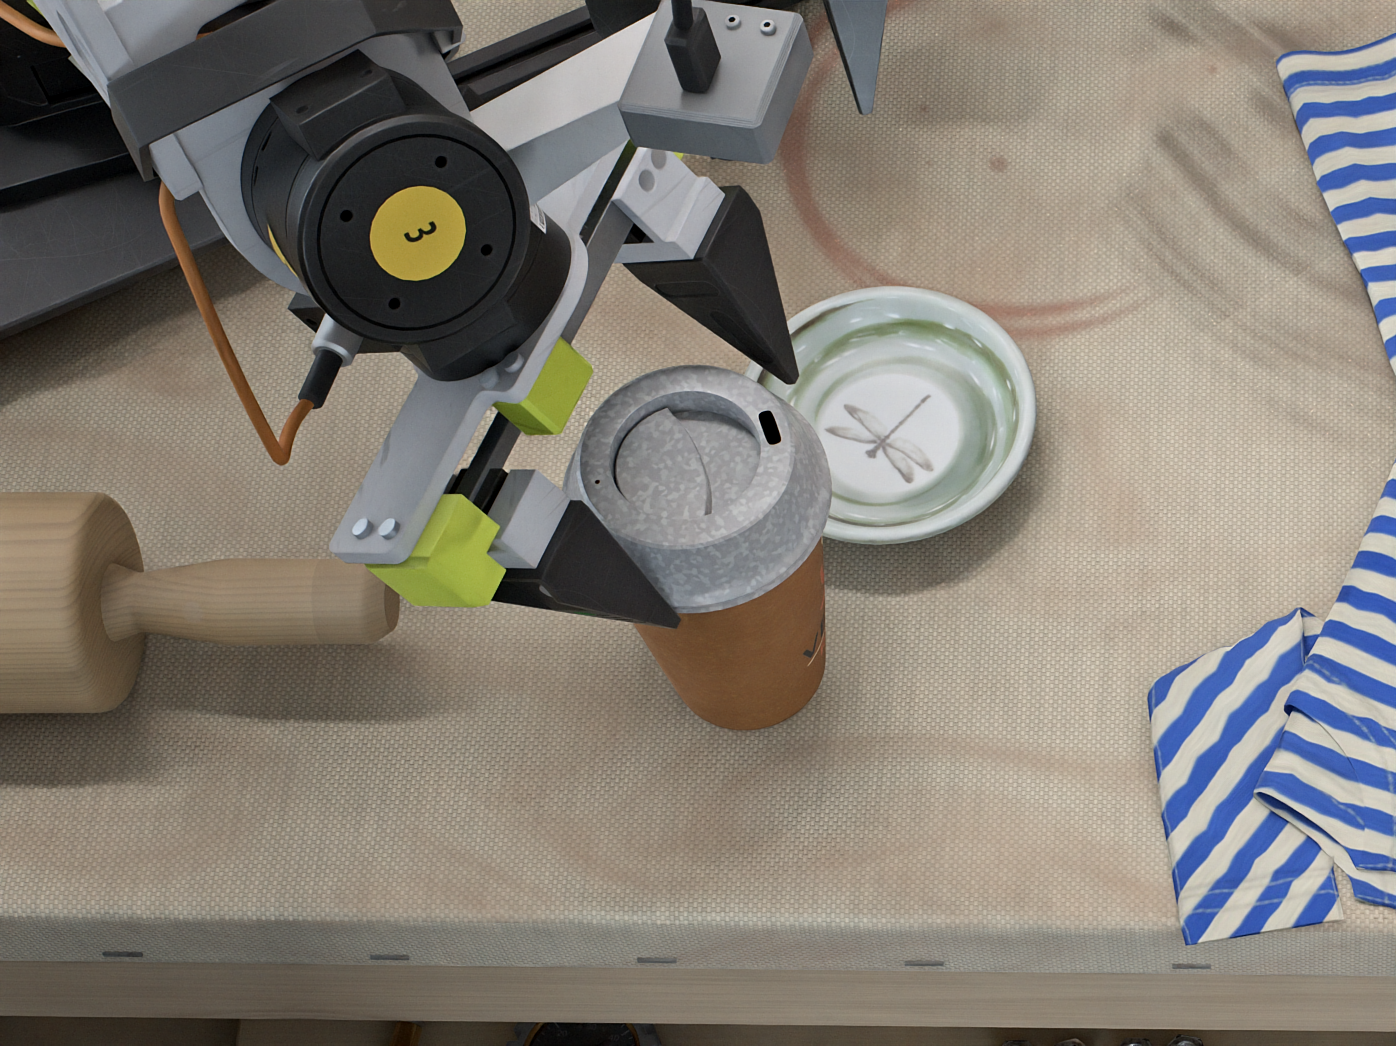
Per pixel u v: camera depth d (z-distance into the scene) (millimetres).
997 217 1176
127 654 1082
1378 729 1079
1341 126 1182
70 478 1129
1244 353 1151
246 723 1089
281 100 810
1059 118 1194
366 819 1074
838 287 1163
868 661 1099
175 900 1062
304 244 808
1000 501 1125
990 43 1209
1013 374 1121
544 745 1085
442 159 821
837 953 1077
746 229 983
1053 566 1115
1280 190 1181
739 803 1076
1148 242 1171
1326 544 1118
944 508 1108
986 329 1127
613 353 1151
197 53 805
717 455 1000
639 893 1062
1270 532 1120
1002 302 1160
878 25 1091
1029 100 1198
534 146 852
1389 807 1069
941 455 1122
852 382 1134
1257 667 1085
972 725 1089
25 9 1106
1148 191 1181
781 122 829
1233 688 1081
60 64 1137
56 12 815
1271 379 1147
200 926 1065
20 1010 1232
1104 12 1215
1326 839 1067
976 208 1177
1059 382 1146
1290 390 1145
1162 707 1078
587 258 939
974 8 1216
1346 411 1141
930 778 1080
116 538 1072
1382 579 1097
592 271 952
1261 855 1066
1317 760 1072
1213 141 1190
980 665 1098
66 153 1142
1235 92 1199
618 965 1087
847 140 1190
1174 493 1127
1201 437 1137
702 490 988
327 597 1057
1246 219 1176
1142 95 1199
